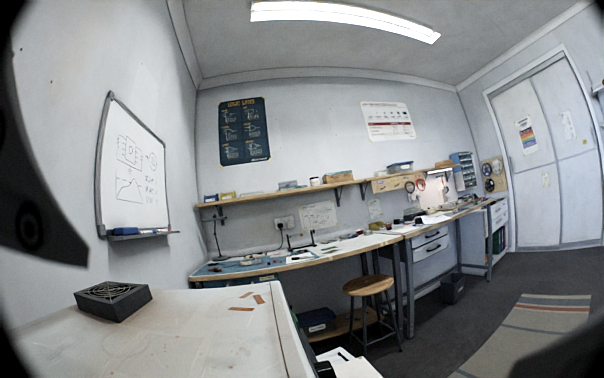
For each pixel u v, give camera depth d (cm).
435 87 237.0
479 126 224.7
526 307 69.4
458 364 67.3
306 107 192.6
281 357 12.3
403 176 179.1
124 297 16.1
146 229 65.8
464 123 242.1
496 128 192.9
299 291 168.8
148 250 65.5
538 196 135.8
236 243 164.5
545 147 116.0
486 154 222.1
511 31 86.5
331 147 191.8
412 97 223.4
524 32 73.7
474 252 185.9
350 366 34.2
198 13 90.6
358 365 33.9
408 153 209.0
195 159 166.1
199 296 27.4
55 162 17.1
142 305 19.8
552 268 77.8
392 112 212.3
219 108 176.0
